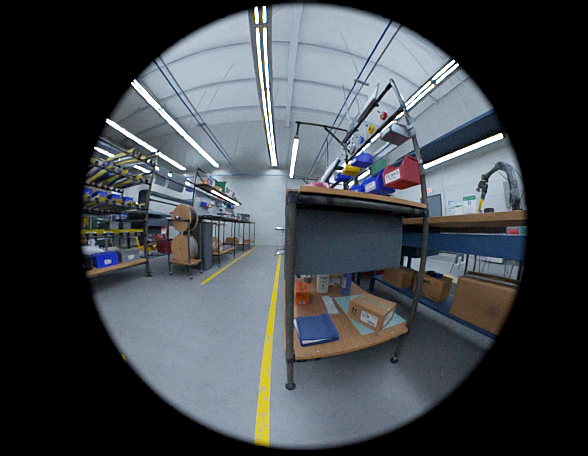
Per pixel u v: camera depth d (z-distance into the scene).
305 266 0.464
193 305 0.889
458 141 0.480
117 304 0.399
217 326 0.729
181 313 0.728
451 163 2.888
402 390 0.258
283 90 3.784
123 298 0.503
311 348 0.414
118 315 0.325
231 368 0.424
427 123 3.493
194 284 1.285
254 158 5.525
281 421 0.194
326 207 0.641
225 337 0.645
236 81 2.956
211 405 0.187
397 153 5.741
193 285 1.254
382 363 0.463
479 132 0.306
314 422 0.194
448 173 3.093
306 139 5.863
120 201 0.689
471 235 0.444
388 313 0.498
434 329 0.587
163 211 4.749
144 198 1.170
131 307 0.483
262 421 0.181
